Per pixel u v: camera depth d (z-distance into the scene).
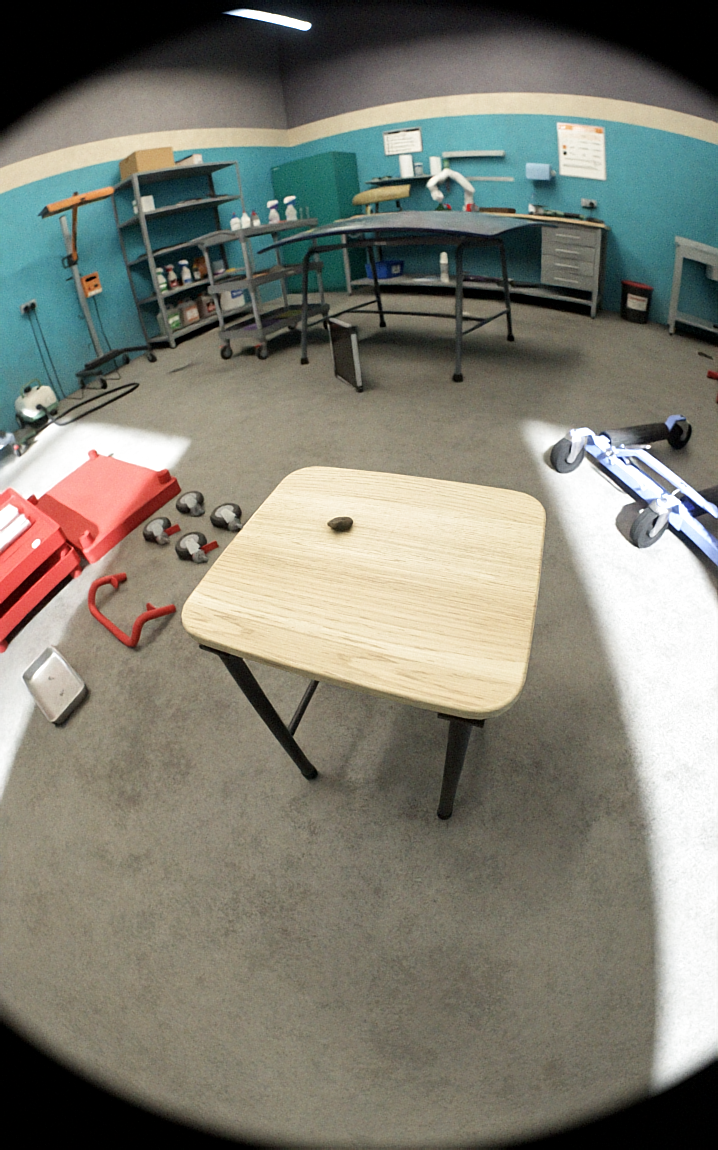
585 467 1.347
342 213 3.558
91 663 0.936
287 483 0.561
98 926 0.495
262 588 0.431
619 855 0.563
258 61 2.103
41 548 1.017
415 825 0.657
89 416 2.305
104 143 1.757
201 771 0.743
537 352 2.240
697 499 0.948
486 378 1.937
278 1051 0.362
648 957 0.414
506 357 2.169
